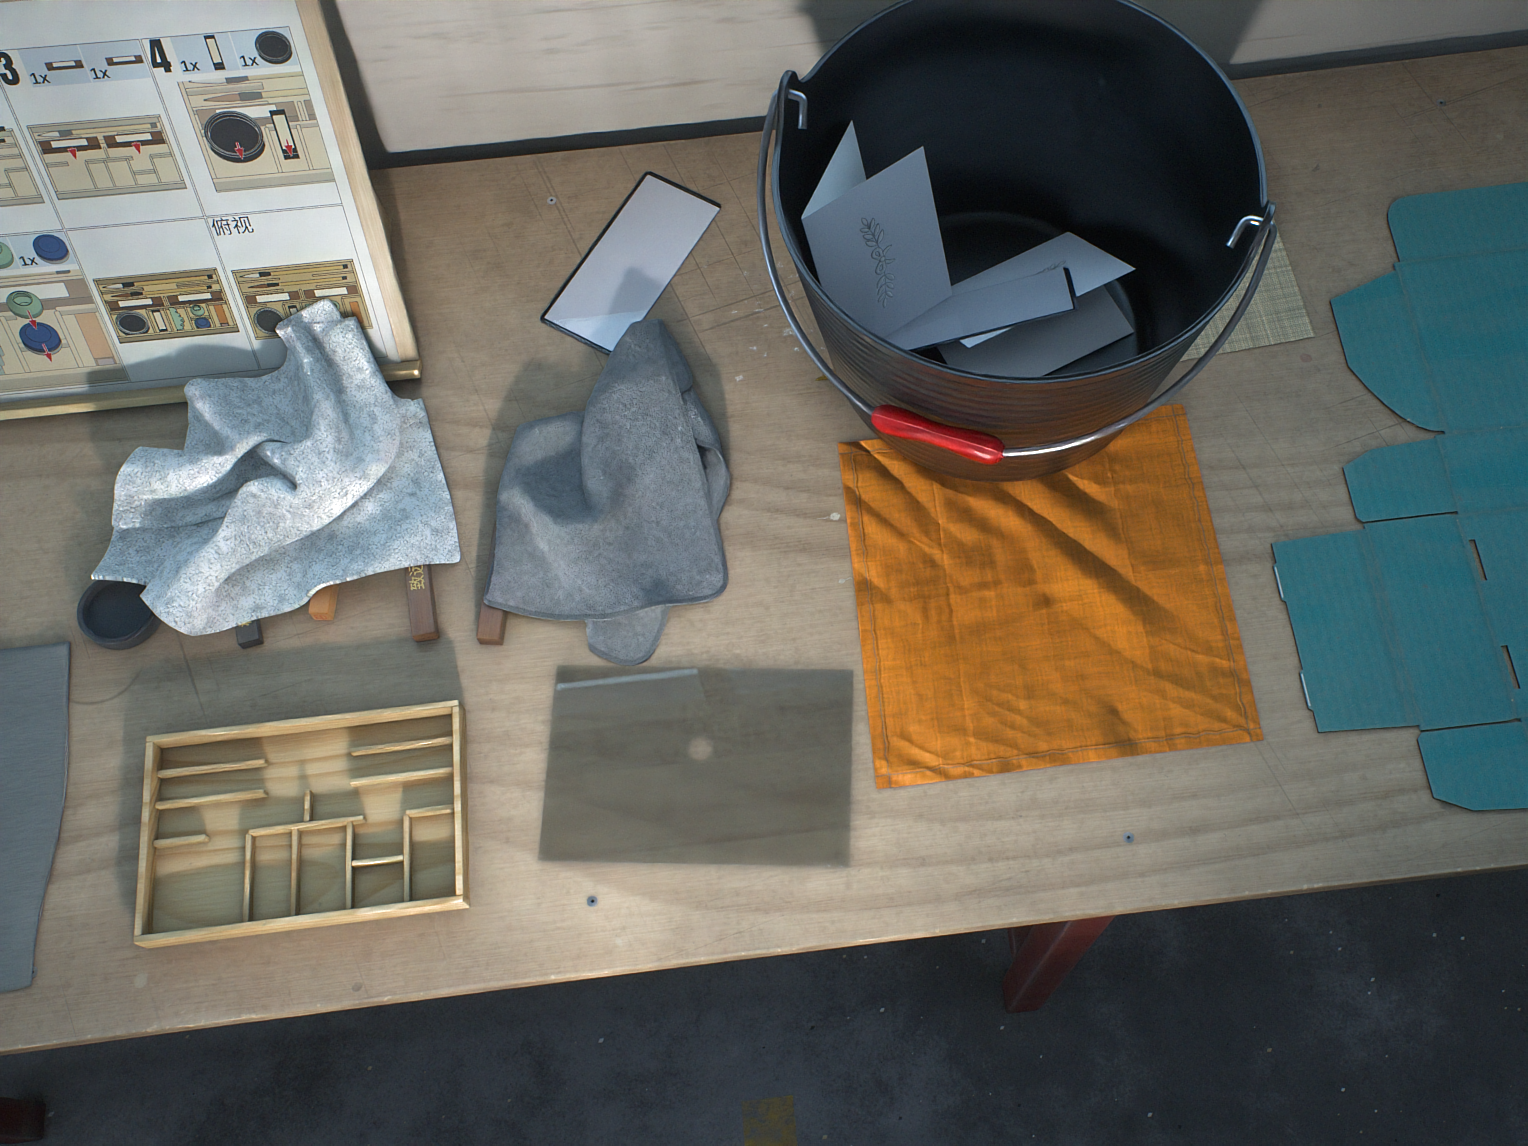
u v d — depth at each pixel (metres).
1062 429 1.098
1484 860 1.104
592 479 1.200
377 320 1.237
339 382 1.236
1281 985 1.853
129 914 1.107
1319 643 1.165
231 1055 1.846
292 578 1.194
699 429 1.224
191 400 1.207
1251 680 1.158
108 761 1.150
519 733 1.152
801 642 1.176
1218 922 1.882
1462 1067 1.816
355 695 1.166
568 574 1.182
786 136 1.087
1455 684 1.151
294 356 1.227
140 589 1.192
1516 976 1.853
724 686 1.163
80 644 1.186
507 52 1.266
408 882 1.099
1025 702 1.153
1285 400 1.247
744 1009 1.853
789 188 1.105
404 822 1.115
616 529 1.198
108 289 1.201
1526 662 1.156
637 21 1.250
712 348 1.275
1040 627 1.176
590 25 1.248
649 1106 1.814
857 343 1.047
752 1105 1.812
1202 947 1.871
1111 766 1.135
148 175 1.148
